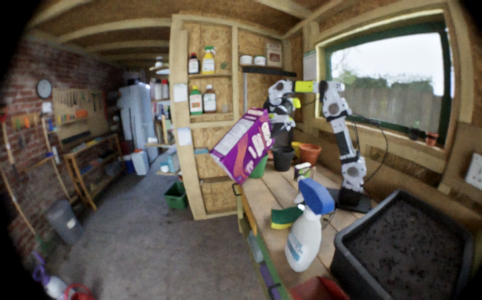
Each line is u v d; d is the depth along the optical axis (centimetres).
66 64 67.8
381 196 42.8
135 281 58.7
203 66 98.5
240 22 99.5
